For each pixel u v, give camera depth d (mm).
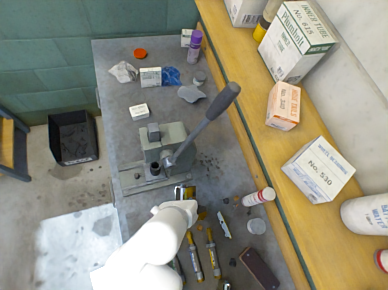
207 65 1315
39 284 1438
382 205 410
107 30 1239
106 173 1813
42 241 1536
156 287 326
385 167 485
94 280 1489
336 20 523
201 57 1333
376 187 513
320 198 472
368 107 493
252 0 630
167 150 628
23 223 1559
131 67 1164
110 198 1739
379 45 448
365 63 480
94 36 1252
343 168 487
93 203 1700
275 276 903
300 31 510
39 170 1724
